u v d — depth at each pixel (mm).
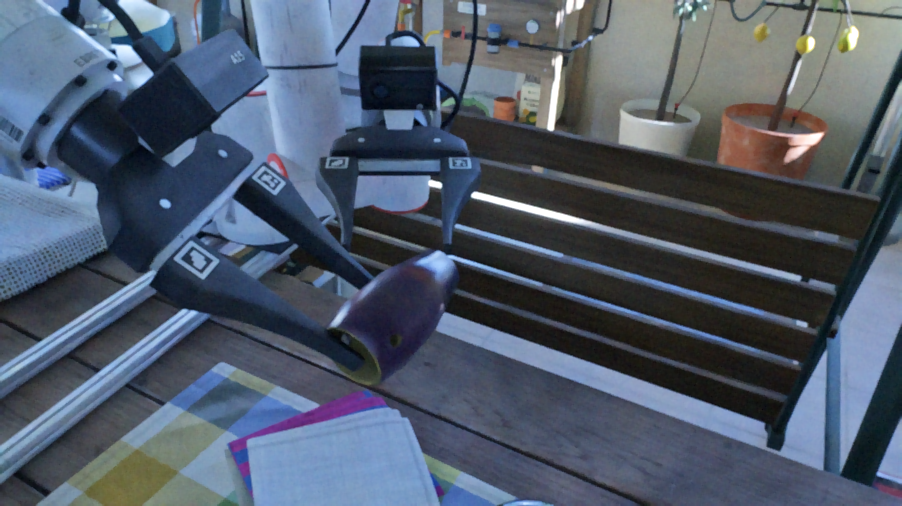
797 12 2621
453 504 568
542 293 1120
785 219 827
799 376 998
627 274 1434
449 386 699
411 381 704
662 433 650
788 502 582
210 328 774
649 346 1072
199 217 360
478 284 1187
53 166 353
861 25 2539
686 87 2959
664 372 1090
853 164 1113
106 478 582
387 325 367
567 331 1147
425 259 413
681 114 2926
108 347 738
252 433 623
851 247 814
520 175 992
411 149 548
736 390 1037
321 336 362
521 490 585
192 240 340
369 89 533
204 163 376
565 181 963
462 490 582
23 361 684
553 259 1063
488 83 3433
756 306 925
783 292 891
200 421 644
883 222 1132
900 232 2515
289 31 615
